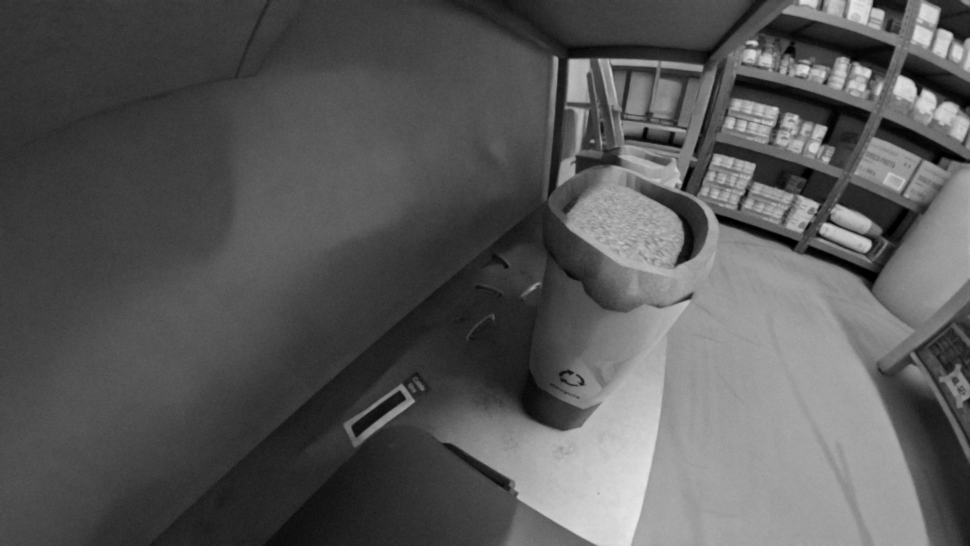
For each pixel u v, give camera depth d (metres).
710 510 0.291
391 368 0.421
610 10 0.355
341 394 0.374
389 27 0.286
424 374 0.410
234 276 0.250
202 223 0.200
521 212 1.006
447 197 0.581
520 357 0.432
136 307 0.152
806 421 0.353
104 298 0.121
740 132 0.965
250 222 0.250
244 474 0.244
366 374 0.409
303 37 0.205
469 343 0.464
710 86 0.500
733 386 0.489
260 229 0.264
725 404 0.457
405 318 0.524
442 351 0.450
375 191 0.406
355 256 0.419
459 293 0.585
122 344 0.140
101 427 0.112
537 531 0.092
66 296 0.086
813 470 0.264
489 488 0.114
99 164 0.093
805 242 0.958
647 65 1.305
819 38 0.514
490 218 0.799
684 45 0.453
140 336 0.158
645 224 0.208
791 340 0.558
